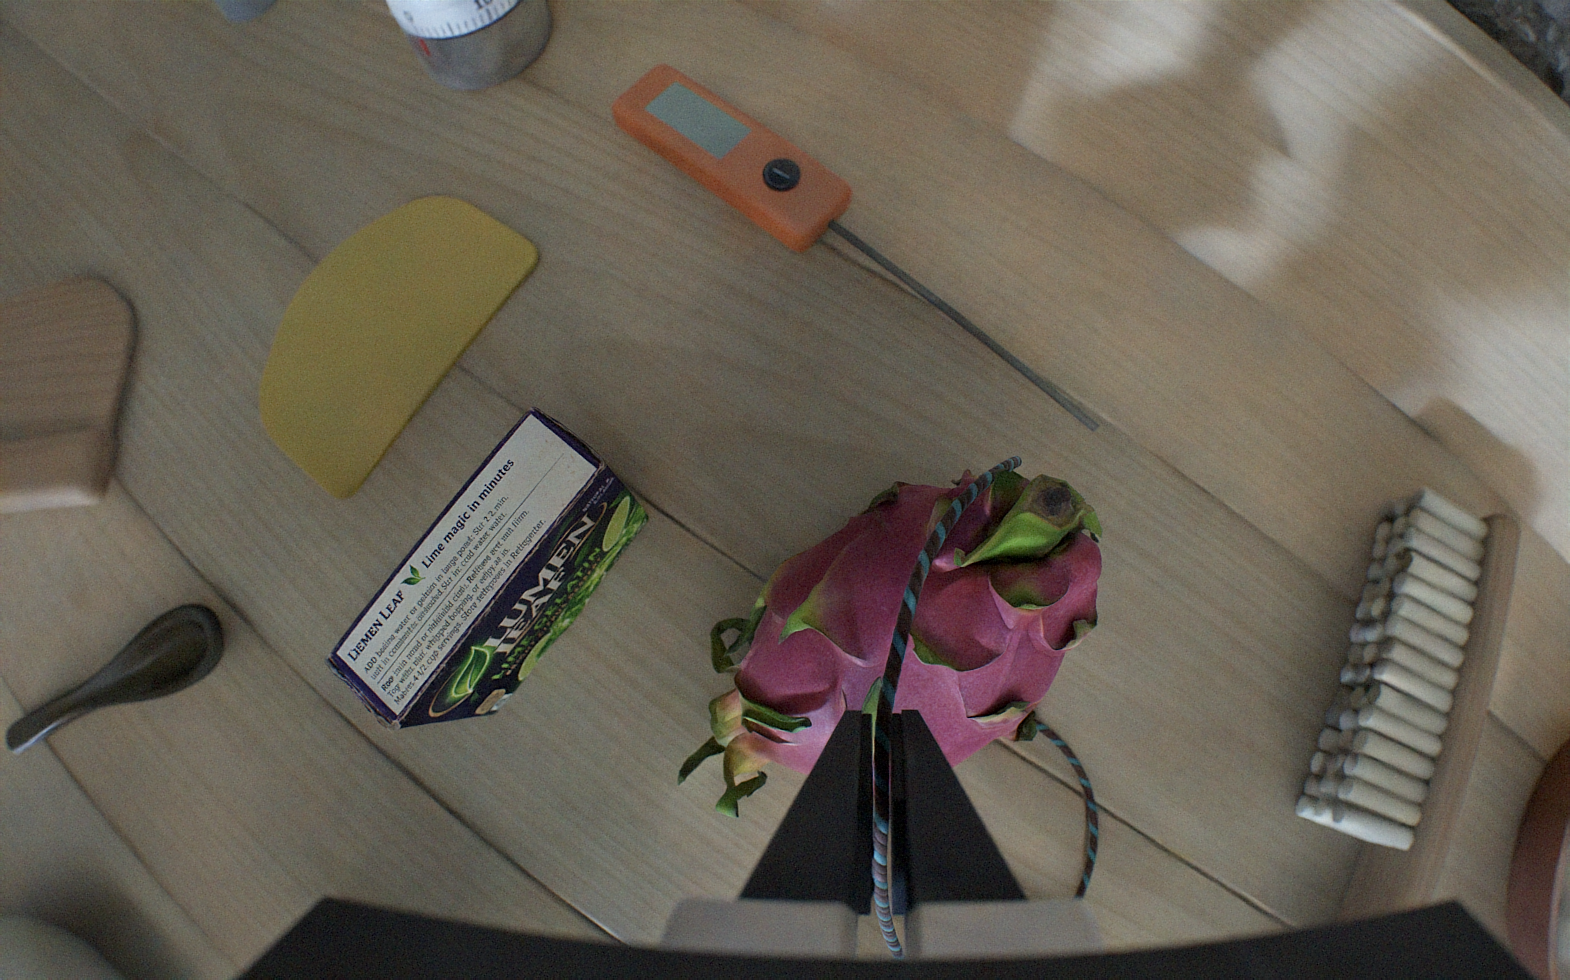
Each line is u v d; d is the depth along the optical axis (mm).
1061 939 67
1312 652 247
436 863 235
